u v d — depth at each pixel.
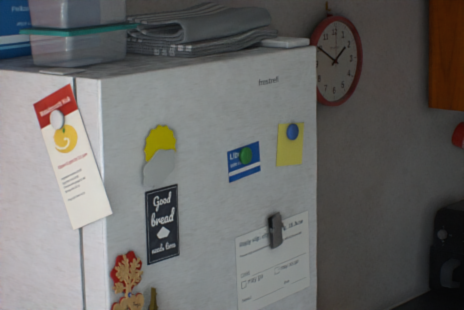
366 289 3.604
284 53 2.122
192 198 1.976
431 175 3.826
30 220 1.945
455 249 3.735
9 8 2.064
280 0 3.132
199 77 1.957
